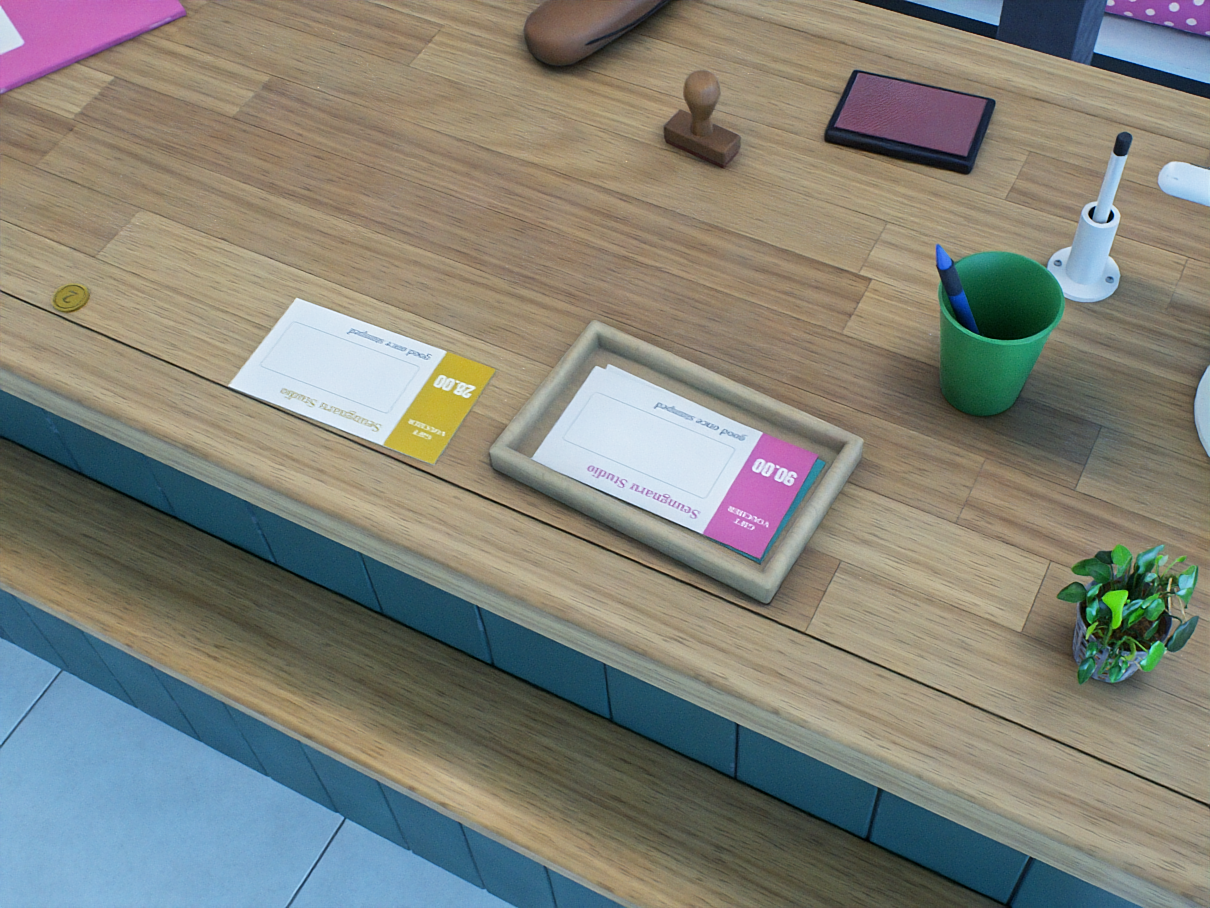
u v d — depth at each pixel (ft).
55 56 3.976
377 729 3.513
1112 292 3.308
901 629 2.862
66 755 6.105
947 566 2.936
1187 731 2.708
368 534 3.081
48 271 3.546
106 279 3.520
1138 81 3.700
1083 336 3.247
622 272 3.435
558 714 3.507
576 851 3.312
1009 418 3.133
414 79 3.866
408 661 3.612
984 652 2.823
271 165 3.711
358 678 3.593
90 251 3.576
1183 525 2.958
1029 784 2.668
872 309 3.327
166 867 5.803
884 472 3.073
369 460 3.169
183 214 3.630
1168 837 2.597
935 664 2.815
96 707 6.224
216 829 5.881
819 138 3.651
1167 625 2.671
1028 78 3.730
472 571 2.994
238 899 5.712
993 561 2.936
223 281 3.494
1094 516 2.982
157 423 3.261
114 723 6.176
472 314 3.389
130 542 3.861
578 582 2.965
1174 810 2.624
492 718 3.511
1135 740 2.704
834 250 3.436
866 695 2.787
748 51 3.852
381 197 3.623
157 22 4.040
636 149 3.667
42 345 3.412
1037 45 6.102
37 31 4.041
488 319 3.377
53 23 4.057
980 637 2.842
